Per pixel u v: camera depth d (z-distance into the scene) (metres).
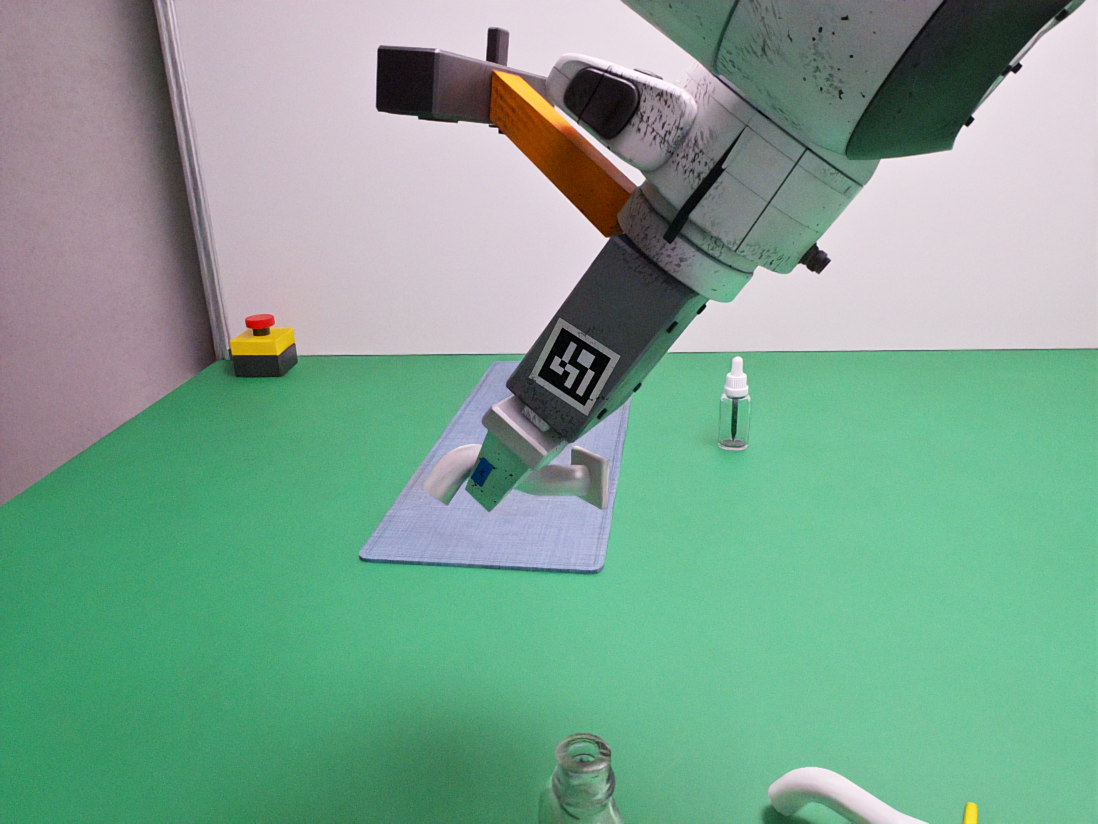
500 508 0.775
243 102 1.155
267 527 0.762
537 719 0.516
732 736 0.497
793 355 1.203
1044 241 1.142
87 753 0.501
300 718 0.524
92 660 0.586
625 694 0.535
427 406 1.051
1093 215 1.126
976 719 0.504
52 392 1.422
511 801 0.457
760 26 0.227
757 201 0.320
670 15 0.247
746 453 0.884
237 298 1.255
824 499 0.780
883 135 0.234
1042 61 1.065
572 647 0.582
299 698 0.541
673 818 0.442
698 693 0.534
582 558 0.687
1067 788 0.453
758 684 0.540
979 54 0.212
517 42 1.103
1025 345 1.193
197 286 1.334
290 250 1.224
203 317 1.351
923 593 0.631
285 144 1.171
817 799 0.421
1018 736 0.490
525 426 0.381
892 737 0.492
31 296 1.363
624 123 0.338
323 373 1.193
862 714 0.511
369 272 1.226
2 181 1.300
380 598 0.647
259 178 1.190
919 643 0.574
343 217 1.201
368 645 0.592
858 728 0.500
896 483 0.806
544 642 0.589
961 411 0.978
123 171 1.279
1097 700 0.516
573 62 0.343
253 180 1.192
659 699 0.530
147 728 0.519
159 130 1.253
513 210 1.180
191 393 1.128
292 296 1.248
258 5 1.110
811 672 0.549
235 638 0.605
